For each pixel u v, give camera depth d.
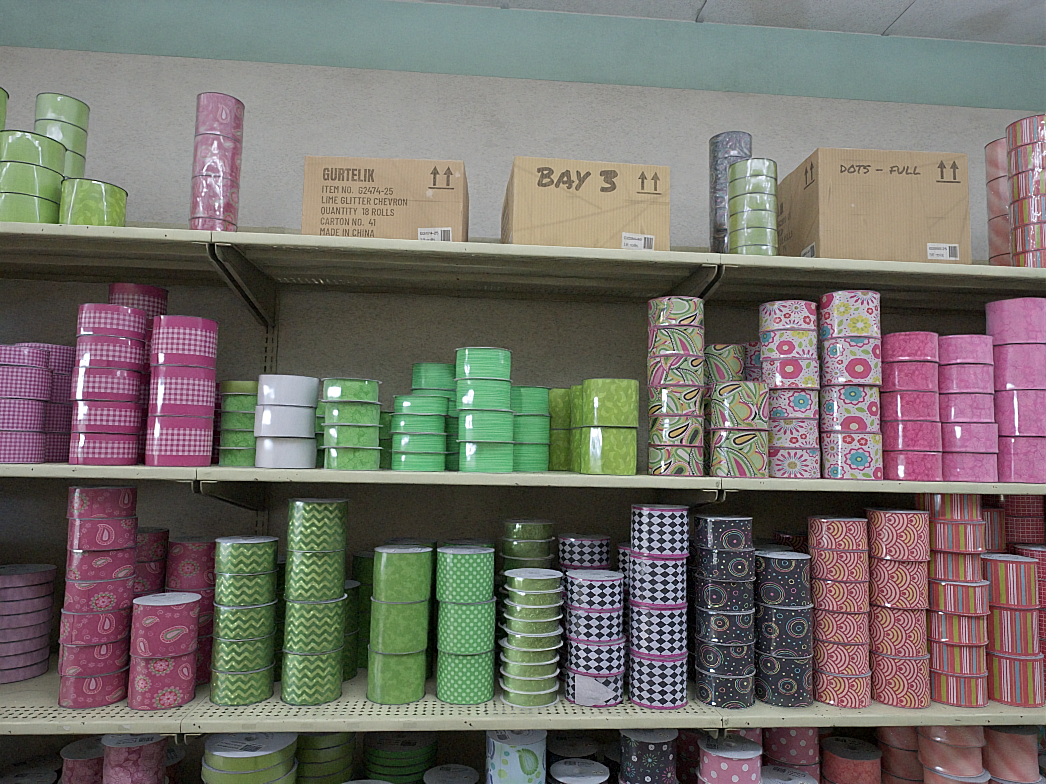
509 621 1.517
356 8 2.133
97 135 2.038
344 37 2.122
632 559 1.538
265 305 1.805
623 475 1.516
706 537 1.530
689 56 2.207
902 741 1.678
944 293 1.846
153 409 1.453
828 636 1.540
